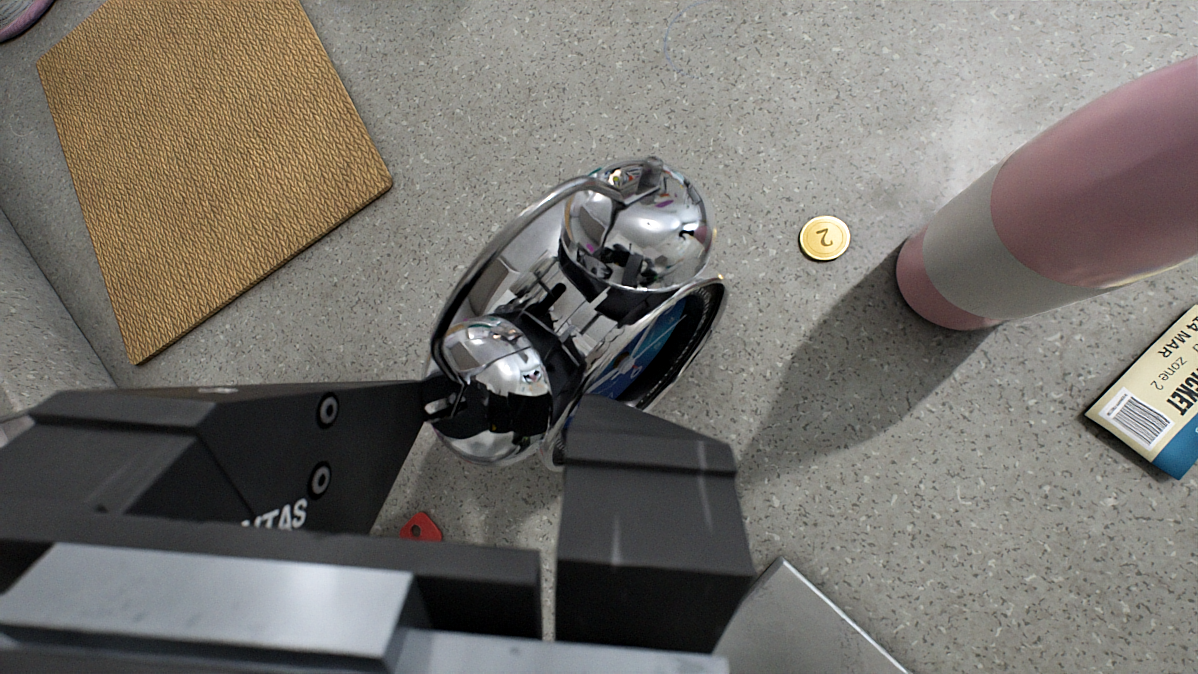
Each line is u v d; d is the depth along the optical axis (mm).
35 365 308
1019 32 243
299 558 51
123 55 385
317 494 99
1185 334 209
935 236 198
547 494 264
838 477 233
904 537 224
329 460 103
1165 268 137
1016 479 217
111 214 363
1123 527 206
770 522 237
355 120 323
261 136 340
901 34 256
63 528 53
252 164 338
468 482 275
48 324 341
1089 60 234
